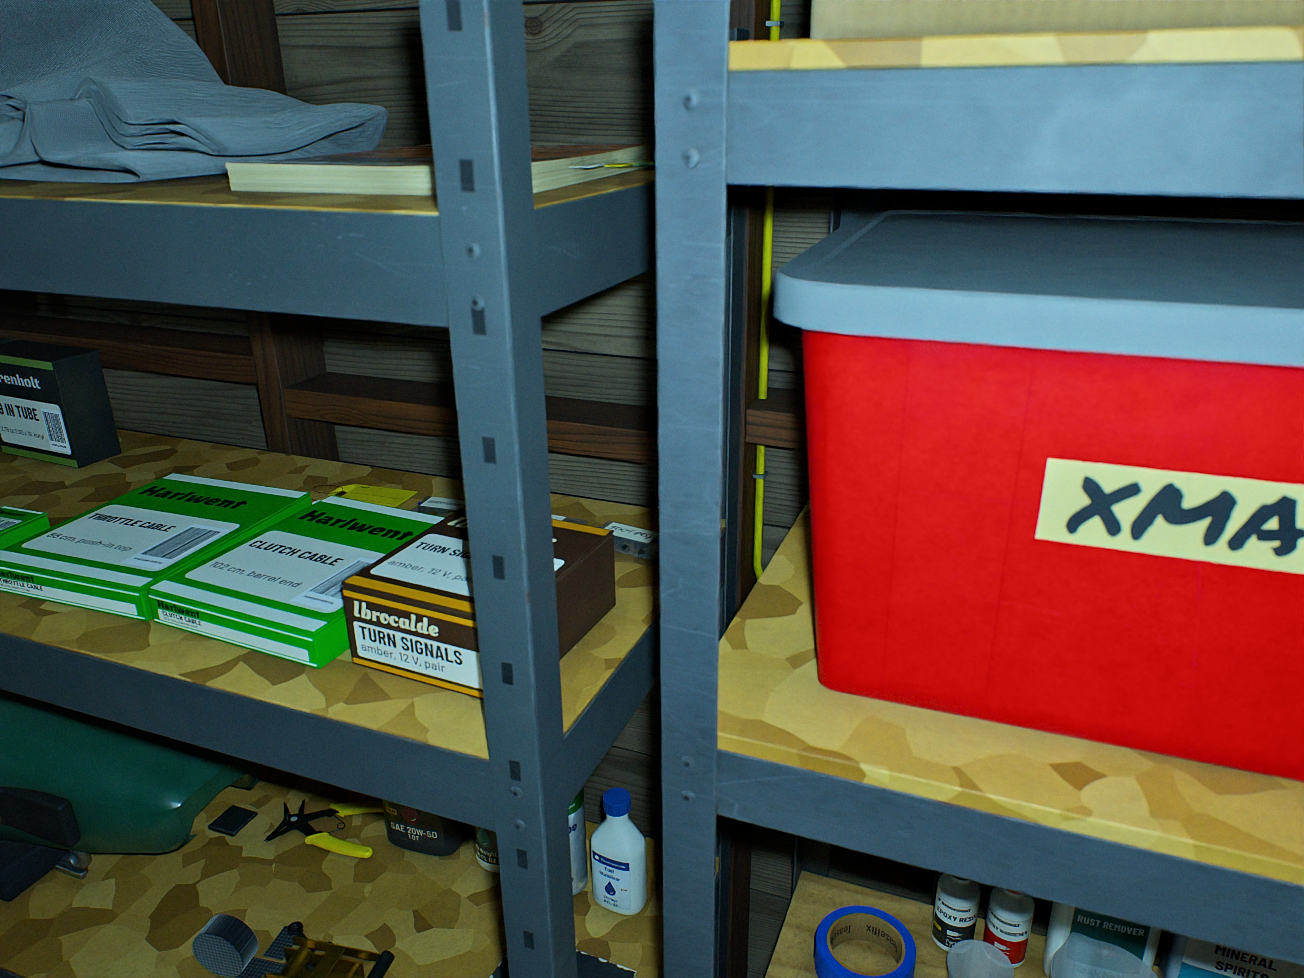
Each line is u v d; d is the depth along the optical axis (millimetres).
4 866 1133
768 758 576
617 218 647
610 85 1018
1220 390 460
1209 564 499
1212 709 534
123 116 761
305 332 1247
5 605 863
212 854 1210
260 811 1282
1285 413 455
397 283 545
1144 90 388
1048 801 525
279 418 1238
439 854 1197
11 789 1109
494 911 1121
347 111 894
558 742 662
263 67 1125
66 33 885
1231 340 436
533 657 608
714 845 613
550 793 661
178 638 807
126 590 827
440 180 508
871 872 1262
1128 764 553
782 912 1344
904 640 583
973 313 471
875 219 745
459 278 525
